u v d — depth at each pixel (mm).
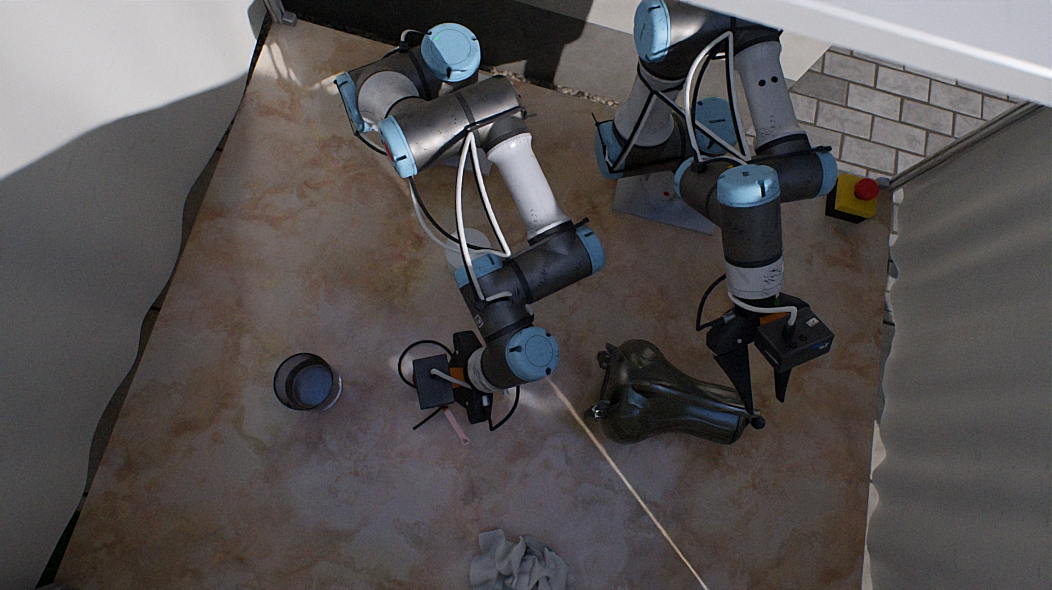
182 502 973
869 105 2314
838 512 1101
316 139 1137
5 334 725
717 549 1060
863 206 1188
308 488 1001
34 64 680
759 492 1091
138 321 1014
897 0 220
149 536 957
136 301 988
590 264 802
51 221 739
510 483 1042
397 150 763
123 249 896
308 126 1141
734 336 754
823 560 1078
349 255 1096
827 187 785
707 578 1047
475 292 754
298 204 1105
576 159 1194
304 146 1131
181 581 949
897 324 1193
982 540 874
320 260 1088
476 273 769
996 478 880
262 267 1072
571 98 1223
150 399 1002
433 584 992
